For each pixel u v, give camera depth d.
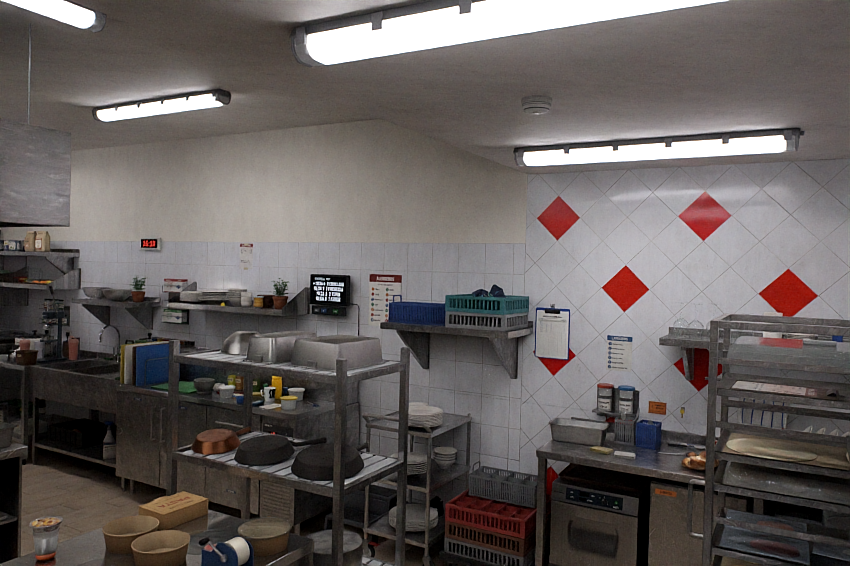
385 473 2.559
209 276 5.679
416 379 4.669
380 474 2.529
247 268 5.457
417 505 4.369
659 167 3.855
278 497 4.326
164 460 4.858
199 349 5.500
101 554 2.161
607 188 4.007
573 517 3.511
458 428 4.506
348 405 4.752
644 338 3.902
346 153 4.964
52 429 5.916
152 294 6.040
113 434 5.960
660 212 3.856
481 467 4.237
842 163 3.414
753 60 1.896
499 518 3.722
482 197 4.415
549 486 4.190
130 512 4.820
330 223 5.039
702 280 3.745
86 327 6.520
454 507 3.857
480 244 4.423
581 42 1.784
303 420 4.317
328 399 4.673
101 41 3.264
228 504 4.539
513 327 4.009
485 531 3.763
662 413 3.850
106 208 6.363
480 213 4.423
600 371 4.030
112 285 6.321
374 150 4.840
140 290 5.884
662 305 3.852
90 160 6.484
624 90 2.243
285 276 5.260
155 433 4.906
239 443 2.795
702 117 2.600
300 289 5.185
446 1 1.502
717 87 2.178
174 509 2.408
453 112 2.625
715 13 1.562
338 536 2.303
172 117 4.955
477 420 4.436
